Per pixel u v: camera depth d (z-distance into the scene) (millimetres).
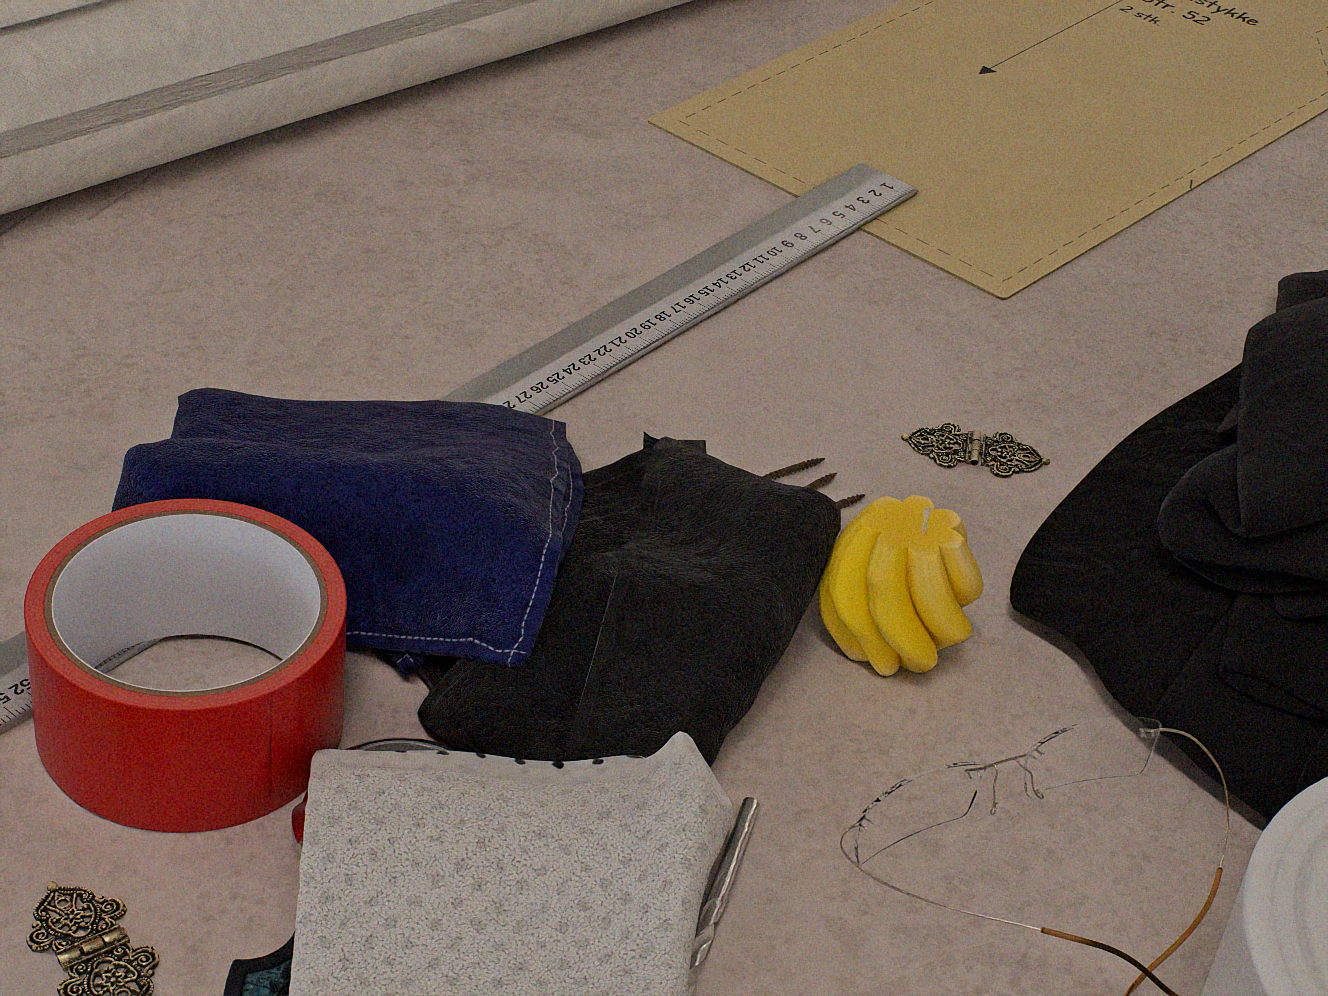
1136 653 805
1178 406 941
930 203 1077
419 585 778
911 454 914
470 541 773
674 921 666
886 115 1145
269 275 977
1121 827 754
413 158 1070
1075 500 885
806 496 798
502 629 758
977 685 804
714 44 1196
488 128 1100
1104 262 1050
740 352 962
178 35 989
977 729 786
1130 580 838
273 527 749
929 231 1055
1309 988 564
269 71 1019
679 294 986
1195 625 816
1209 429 921
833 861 729
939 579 770
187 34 991
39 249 978
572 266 1005
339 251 998
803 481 892
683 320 970
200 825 713
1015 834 746
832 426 924
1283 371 861
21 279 958
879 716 787
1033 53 1218
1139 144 1144
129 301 952
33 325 931
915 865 731
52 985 661
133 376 909
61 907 683
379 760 710
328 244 1002
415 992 654
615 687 755
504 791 703
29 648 701
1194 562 837
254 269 980
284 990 665
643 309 975
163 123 993
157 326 939
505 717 747
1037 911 720
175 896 693
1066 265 1045
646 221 1043
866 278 1020
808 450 910
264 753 704
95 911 684
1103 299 1024
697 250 1026
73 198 1014
